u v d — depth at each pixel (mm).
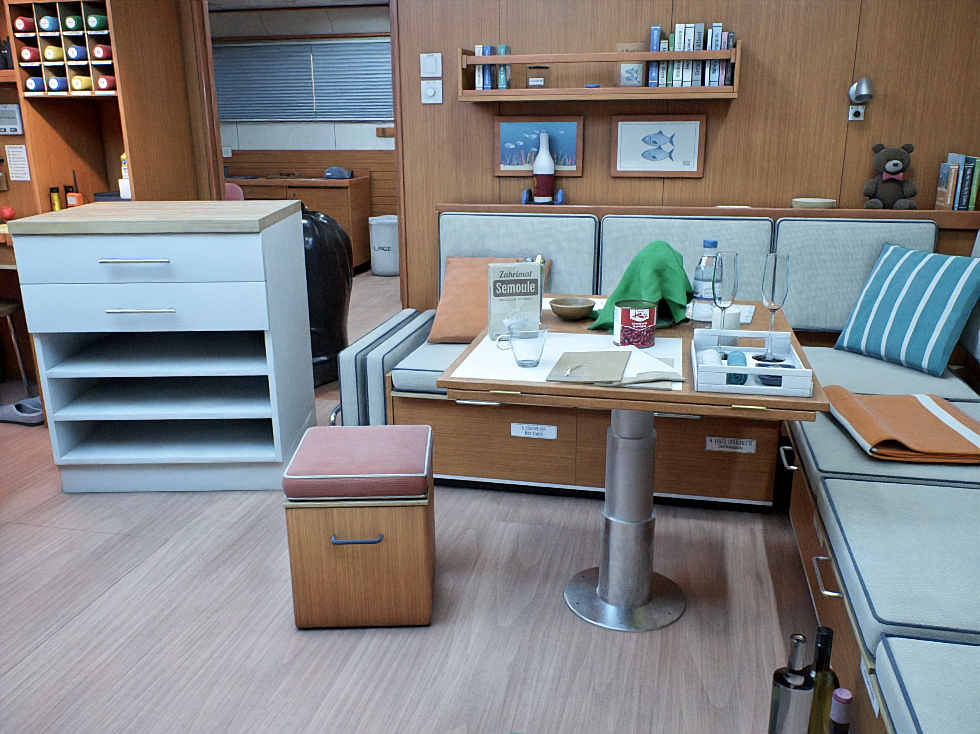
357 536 2014
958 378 2591
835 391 2238
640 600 2156
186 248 2591
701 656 1976
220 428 3078
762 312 2227
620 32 3118
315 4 6394
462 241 3186
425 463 2036
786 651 1992
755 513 2689
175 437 2993
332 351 4088
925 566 1475
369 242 7045
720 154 3163
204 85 3518
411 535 2017
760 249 2964
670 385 1606
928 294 2613
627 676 1907
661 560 2407
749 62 3053
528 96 3052
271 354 2720
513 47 3214
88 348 2997
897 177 2940
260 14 6654
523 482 2795
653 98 2962
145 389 3020
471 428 2779
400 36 3293
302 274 3193
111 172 3717
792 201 3053
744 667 1935
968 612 1347
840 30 2962
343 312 4120
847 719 1369
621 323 1878
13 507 2770
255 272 2616
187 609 2182
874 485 1827
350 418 2918
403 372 2729
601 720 1768
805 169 3115
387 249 6770
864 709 1538
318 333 4031
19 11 3183
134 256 2595
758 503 2640
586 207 3110
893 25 2923
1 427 3501
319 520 1999
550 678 1902
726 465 2627
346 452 2075
